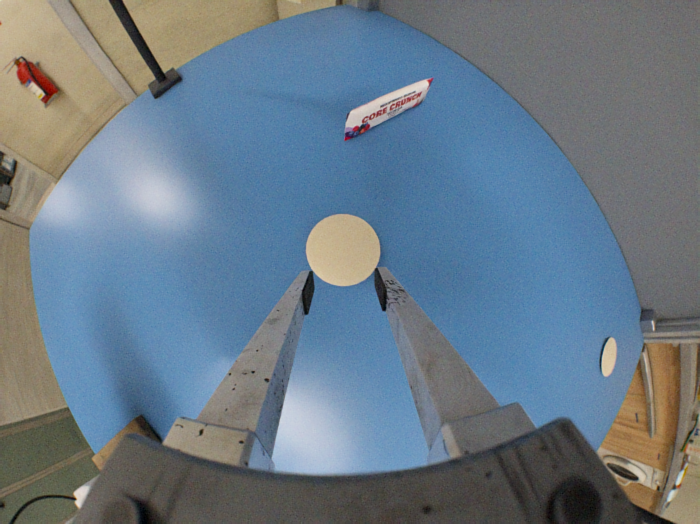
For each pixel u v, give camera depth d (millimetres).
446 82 288
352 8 338
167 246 203
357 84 267
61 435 409
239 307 199
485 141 266
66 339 159
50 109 534
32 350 276
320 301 207
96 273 186
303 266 212
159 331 185
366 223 219
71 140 897
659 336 188
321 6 493
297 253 214
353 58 282
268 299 203
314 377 192
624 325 234
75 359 156
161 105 243
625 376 214
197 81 256
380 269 140
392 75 278
